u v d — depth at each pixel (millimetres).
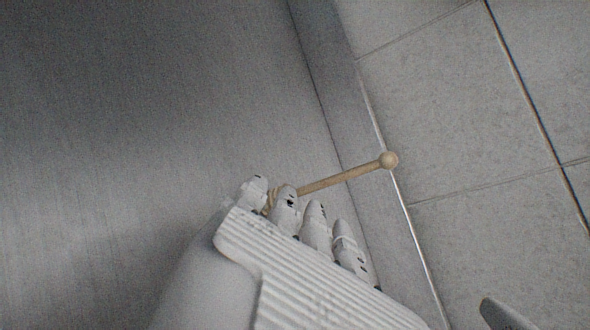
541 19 348
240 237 82
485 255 372
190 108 236
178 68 240
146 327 158
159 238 180
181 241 191
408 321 96
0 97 141
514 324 123
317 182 244
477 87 377
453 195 390
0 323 117
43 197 141
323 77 453
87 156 163
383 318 88
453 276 388
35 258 132
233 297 64
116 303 151
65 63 170
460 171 385
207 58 274
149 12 235
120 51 202
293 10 479
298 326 62
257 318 57
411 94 414
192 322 58
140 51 215
